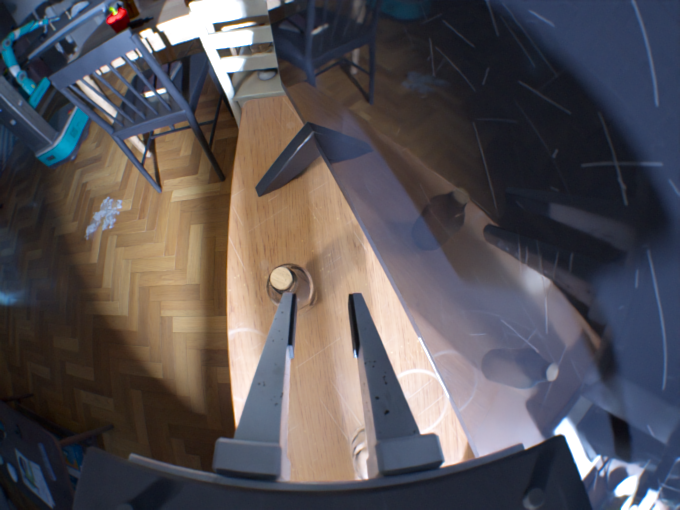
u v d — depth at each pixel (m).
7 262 1.036
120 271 1.077
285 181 0.314
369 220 0.215
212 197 1.195
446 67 0.066
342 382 0.264
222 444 0.064
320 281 0.293
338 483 0.060
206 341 1.013
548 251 0.062
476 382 0.141
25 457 0.381
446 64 0.065
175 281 1.078
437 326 0.170
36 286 1.014
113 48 0.425
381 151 0.138
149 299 1.049
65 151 1.149
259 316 0.280
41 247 1.088
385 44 0.085
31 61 0.707
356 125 0.151
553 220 0.057
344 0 0.088
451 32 0.056
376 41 0.089
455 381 0.176
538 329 0.076
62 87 0.444
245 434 0.070
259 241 0.304
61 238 1.112
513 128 0.056
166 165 1.247
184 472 0.055
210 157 1.054
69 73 0.410
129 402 0.903
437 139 0.089
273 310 0.283
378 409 0.082
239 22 0.685
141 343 0.989
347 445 0.244
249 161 0.334
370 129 0.137
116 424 0.859
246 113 0.358
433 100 0.080
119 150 1.285
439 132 0.086
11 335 0.892
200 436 0.892
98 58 0.424
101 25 0.640
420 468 0.063
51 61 1.427
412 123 0.099
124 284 1.061
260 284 0.290
